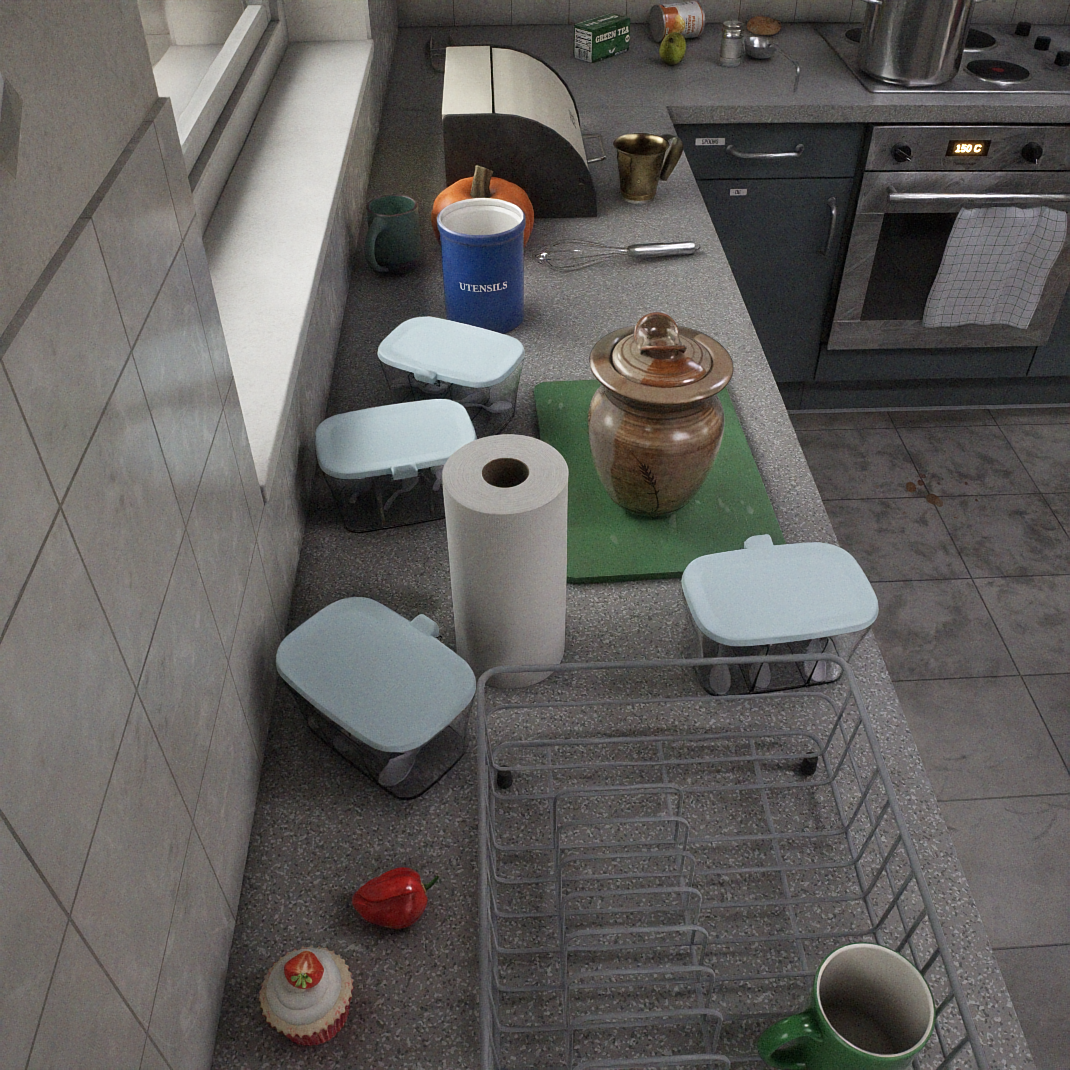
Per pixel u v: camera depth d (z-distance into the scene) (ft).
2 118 1.577
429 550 3.800
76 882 1.727
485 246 4.585
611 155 6.552
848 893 2.779
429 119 7.029
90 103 1.960
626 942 2.679
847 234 8.175
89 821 1.794
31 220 1.696
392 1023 2.521
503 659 3.218
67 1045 1.656
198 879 2.410
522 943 2.678
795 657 2.876
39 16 1.734
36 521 1.632
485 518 2.827
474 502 2.845
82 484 1.821
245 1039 2.489
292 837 2.910
